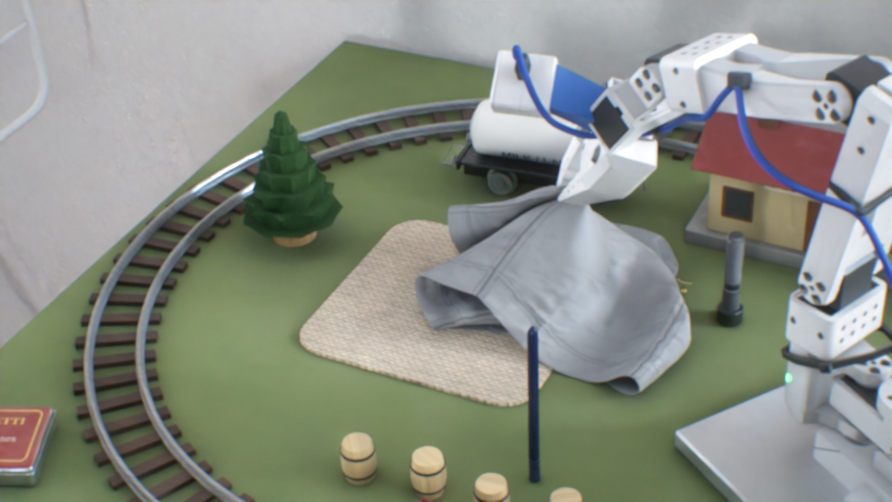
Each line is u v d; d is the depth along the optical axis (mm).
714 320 1059
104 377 1043
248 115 1583
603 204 1186
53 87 1701
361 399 1015
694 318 1062
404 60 1400
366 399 1015
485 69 1377
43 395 1038
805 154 1061
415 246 1151
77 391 1034
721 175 1077
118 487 956
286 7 1480
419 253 1143
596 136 945
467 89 1348
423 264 1131
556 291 1034
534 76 924
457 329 1065
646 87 898
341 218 1193
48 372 1059
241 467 968
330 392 1023
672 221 1161
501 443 971
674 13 1283
